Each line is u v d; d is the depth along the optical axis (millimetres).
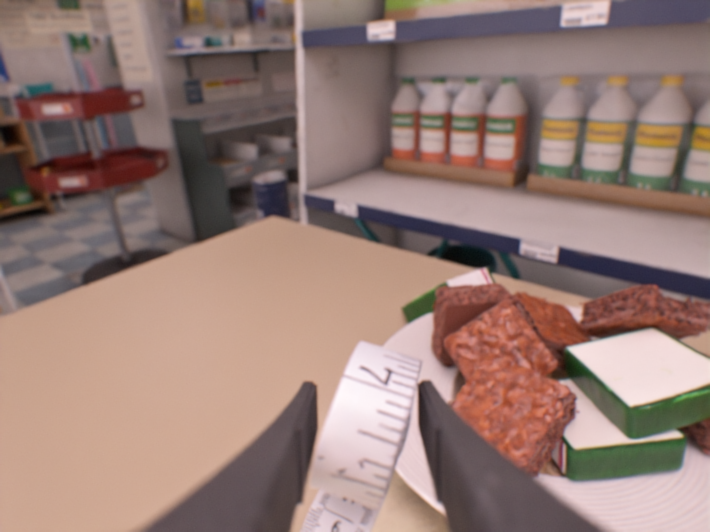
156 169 2643
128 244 3413
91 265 3019
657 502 308
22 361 560
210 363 535
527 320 431
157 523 73
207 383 503
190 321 623
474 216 912
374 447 124
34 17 2313
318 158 1143
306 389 143
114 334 604
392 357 141
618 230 808
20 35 4114
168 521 74
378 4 1174
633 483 324
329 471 125
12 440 442
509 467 89
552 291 641
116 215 2823
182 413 463
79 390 504
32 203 4124
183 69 3015
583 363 369
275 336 578
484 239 848
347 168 1232
